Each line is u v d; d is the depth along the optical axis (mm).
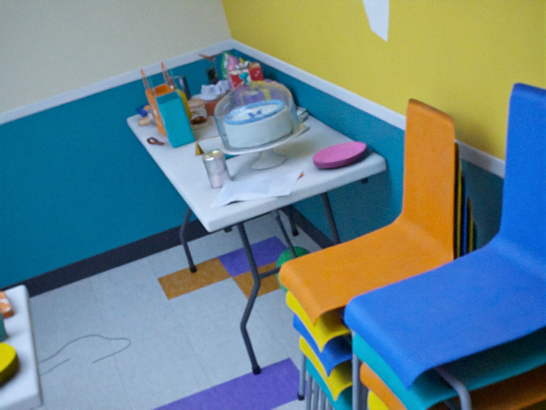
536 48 2042
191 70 4930
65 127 4838
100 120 4875
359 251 2647
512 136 2003
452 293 1983
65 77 4776
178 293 4570
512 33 2120
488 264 2045
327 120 3777
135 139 4946
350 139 3527
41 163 4853
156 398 3707
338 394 2422
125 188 4998
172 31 4854
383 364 1943
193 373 3814
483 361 1848
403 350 1816
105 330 4401
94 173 4936
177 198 5084
